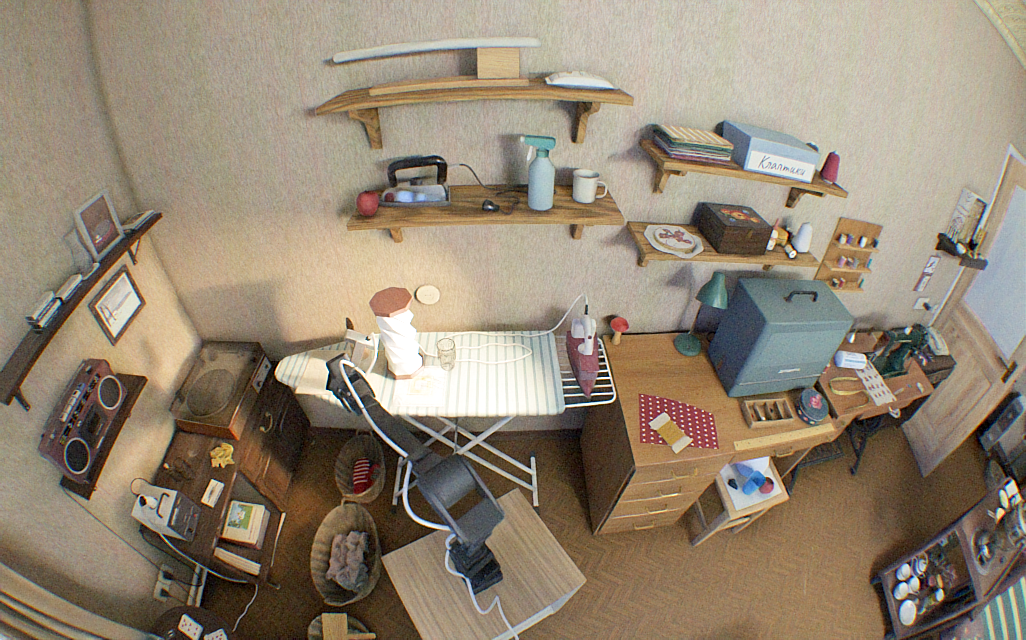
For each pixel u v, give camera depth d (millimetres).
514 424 1985
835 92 872
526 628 1225
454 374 1265
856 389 1257
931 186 1021
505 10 822
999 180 862
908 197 1081
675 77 927
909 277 1375
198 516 1020
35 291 611
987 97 624
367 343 1008
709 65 891
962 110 734
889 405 1184
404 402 1178
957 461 1487
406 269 1356
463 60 912
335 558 1421
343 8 783
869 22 666
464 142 1070
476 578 847
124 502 921
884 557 1229
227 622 1175
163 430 1235
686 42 854
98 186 856
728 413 1235
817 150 929
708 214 1141
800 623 1133
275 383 1580
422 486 565
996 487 711
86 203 746
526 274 1382
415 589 899
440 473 580
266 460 1439
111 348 978
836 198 1136
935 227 1157
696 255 1098
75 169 726
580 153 1095
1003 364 940
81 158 743
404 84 828
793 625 1136
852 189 1102
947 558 944
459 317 1506
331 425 2000
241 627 1176
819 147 1014
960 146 848
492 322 1525
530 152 951
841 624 1050
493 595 894
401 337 1157
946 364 1344
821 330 1073
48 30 387
